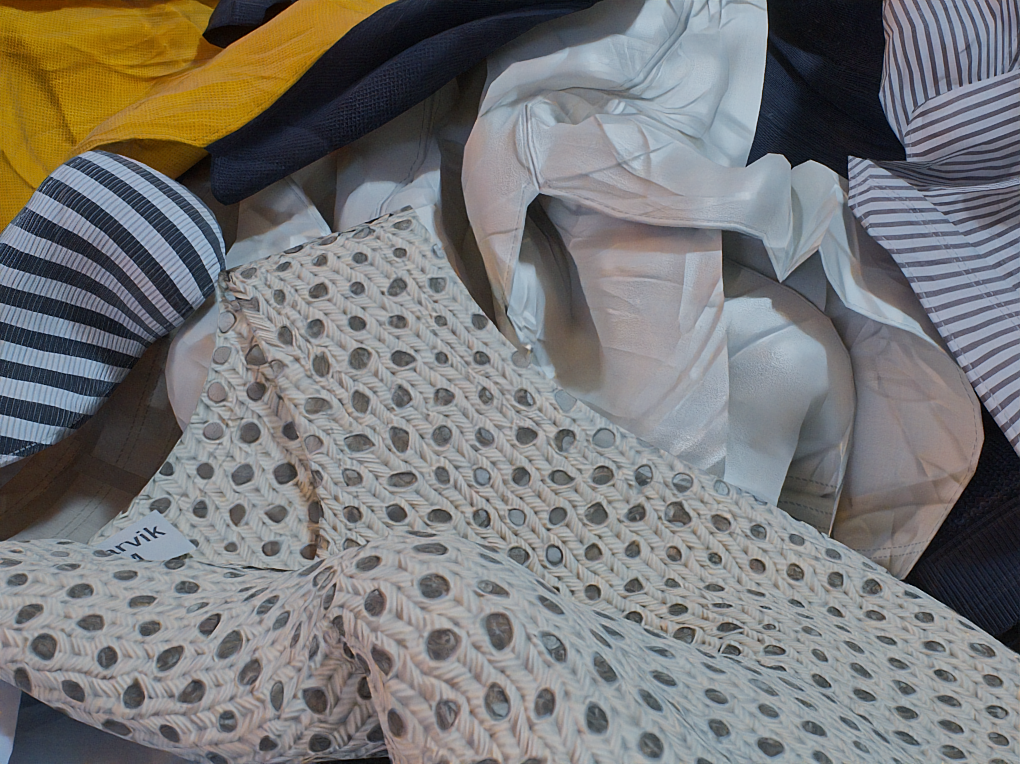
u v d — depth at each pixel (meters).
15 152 0.491
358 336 0.341
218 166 0.422
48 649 0.238
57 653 0.230
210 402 0.346
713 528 0.327
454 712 0.201
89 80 0.518
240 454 0.343
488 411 0.336
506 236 0.390
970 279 0.370
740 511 0.331
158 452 0.443
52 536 0.402
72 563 0.253
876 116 0.542
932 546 0.358
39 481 0.443
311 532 0.333
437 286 0.355
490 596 0.198
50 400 0.374
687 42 0.449
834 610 0.319
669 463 0.334
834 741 0.225
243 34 0.537
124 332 0.397
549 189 0.388
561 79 0.403
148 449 0.443
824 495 0.390
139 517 0.327
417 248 0.352
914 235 0.370
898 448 0.379
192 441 0.342
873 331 0.392
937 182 0.406
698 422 0.350
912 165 0.396
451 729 0.187
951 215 0.390
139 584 0.248
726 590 0.316
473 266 0.457
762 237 0.366
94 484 0.432
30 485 0.441
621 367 0.365
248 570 0.264
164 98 0.416
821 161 0.515
